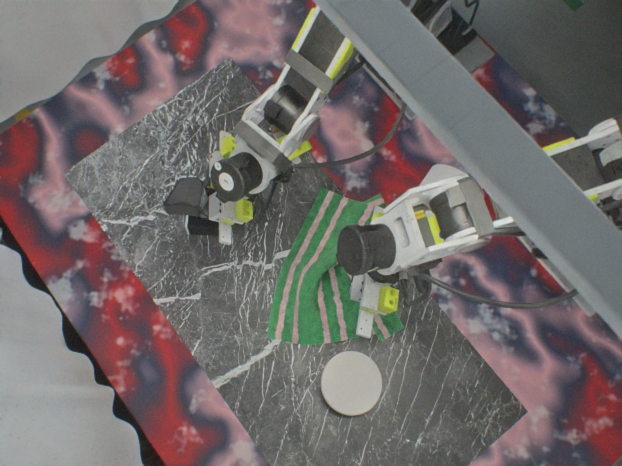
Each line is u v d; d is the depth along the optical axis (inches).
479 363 40.31
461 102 13.67
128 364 40.71
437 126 13.70
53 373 34.37
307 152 44.57
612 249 12.71
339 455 38.92
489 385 39.93
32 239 43.15
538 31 81.03
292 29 47.39
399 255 27.97
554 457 38.71
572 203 12.99
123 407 61.22
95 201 43.81
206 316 41.44
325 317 41.12
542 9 81.93
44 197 43.99
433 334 40.87
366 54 14.47
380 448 38.99
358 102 45.62
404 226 28.50
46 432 28.17
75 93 46.20
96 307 41.77
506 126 13.50
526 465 38.61
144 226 43.24
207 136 45.04
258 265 42.34
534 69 79.51
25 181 44.35
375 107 45.49
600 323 40.92
